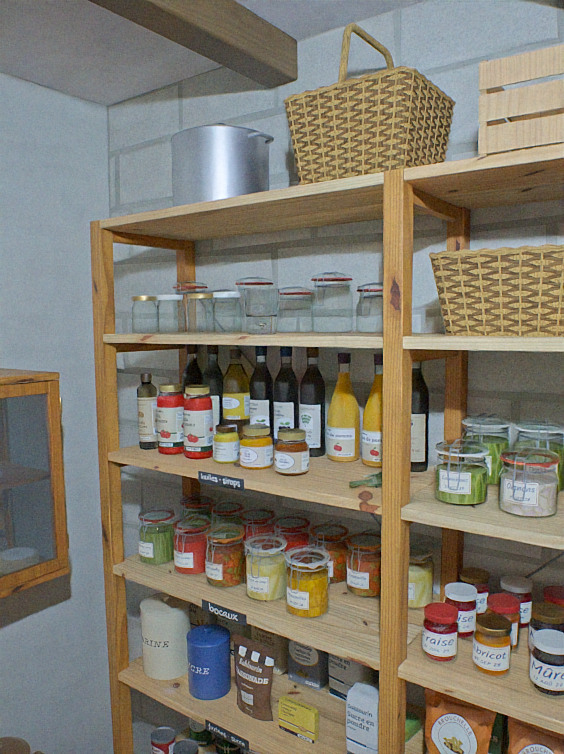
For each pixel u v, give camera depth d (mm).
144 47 1620
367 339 1140
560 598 1224
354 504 1187
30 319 1878
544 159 931
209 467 1458
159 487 2060
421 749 1372
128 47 1618
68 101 1942
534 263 998
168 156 1904
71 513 2034
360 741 1312
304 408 1549
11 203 1806
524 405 1329
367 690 1322
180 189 1469
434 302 1432
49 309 1930
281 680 1655
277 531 1598
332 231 1580
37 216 1878
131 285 2059
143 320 2038
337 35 1521
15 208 1817
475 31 1318
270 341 1275
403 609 1162
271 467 1453
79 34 1535
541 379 1302
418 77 1134
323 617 1363
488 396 1377
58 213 1938
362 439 1461
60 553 1637
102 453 1639
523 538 998
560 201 1251
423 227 1433
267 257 1711
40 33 1523
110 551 1656
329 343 1190
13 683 1881
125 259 2068
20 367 1859
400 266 1085
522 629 1292
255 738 1418
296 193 1206
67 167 1955
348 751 1337
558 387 1283
